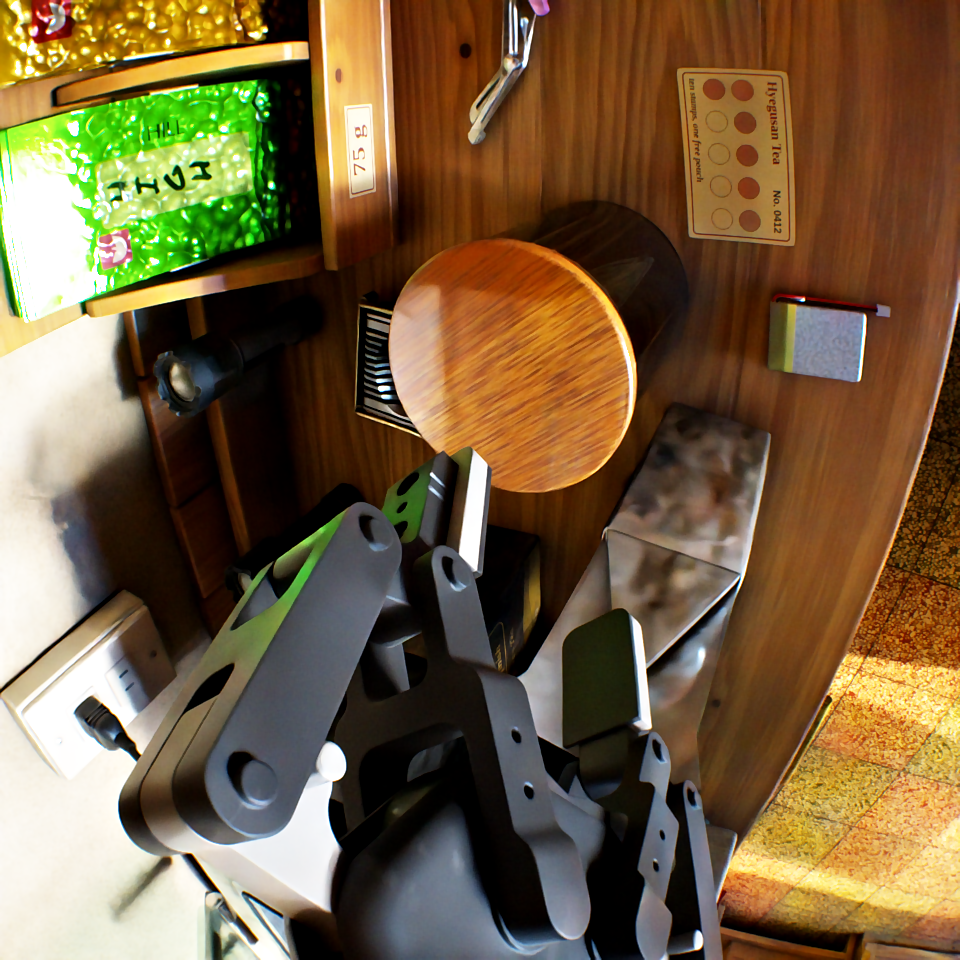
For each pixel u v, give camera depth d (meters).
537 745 0.102
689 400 0.346
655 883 0.107
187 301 0.405
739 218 0.285
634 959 0.089
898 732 1.366
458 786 0.096
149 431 0.425
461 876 0.082
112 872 0.450
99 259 0.277
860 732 1.426
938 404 1.009
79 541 0.391
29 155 0.228
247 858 0.067
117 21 0.225
